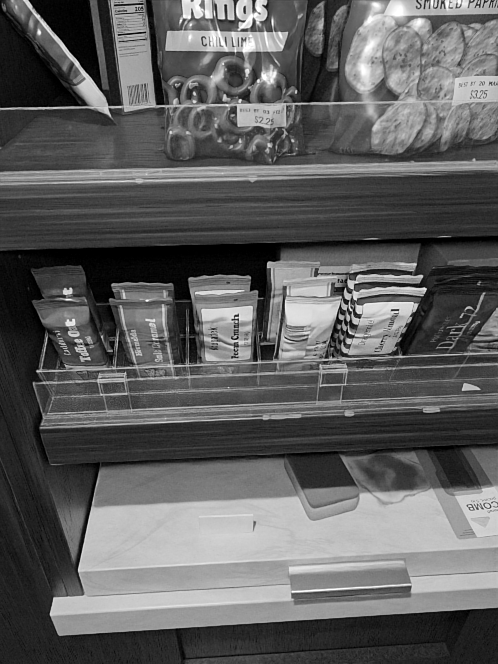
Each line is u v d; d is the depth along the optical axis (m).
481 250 0.607
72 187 0.360
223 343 0.453
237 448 0.513
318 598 0.621
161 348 0.453
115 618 0.618
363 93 0.369
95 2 0.560
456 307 0.427
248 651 0.766
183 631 0.723
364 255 0.635
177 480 0.690
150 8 0.568
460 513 0.646
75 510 0.600
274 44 0.349
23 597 0.624
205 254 0.767
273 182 0.366
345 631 0.750
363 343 0.466
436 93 0.372
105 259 0.755
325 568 0.608
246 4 0.336
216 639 0.741
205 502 0.662
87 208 0.369
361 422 0.503
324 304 0.426
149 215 0.374
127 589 0.614
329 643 0.768
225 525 0.617
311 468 0.665
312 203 0.377
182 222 0.379
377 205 0.380
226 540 0.619
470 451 0.727
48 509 0.532
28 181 0.358
